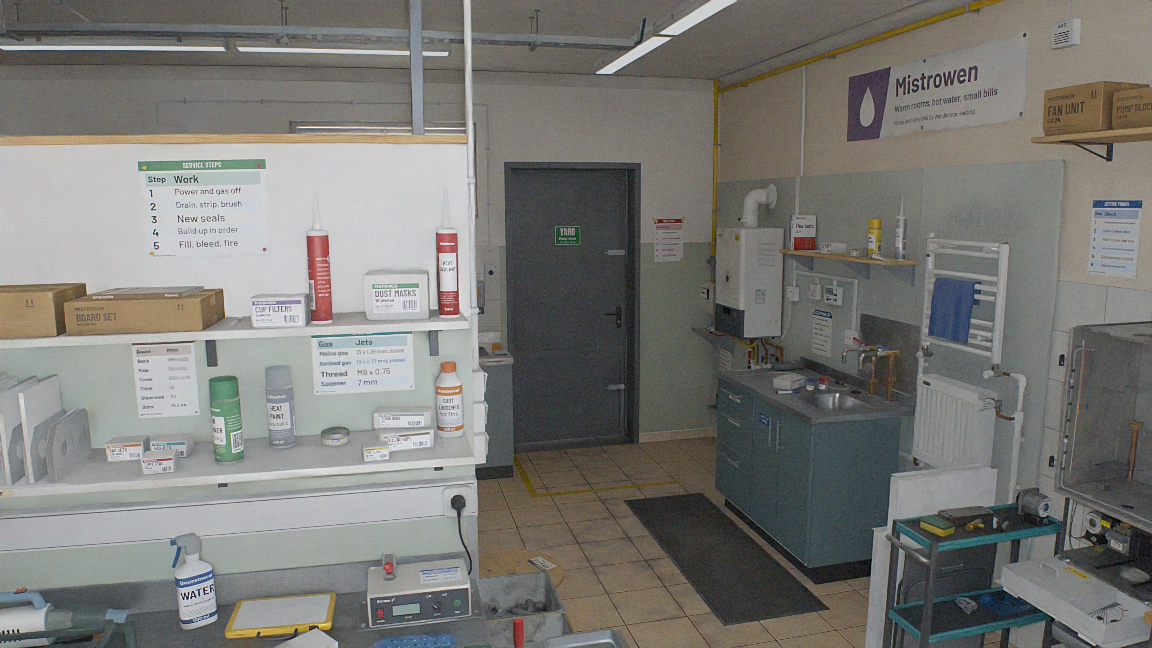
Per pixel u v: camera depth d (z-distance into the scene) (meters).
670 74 5.615
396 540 2.099
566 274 6.064
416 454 1.838
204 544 1.976
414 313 1.841
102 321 1.634
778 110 5.066
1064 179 2.900
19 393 1.589
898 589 2.730
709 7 3.416
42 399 1.685
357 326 1.758
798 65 4.682
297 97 5.202
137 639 1.815
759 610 3.569
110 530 1.876
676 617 3.529
